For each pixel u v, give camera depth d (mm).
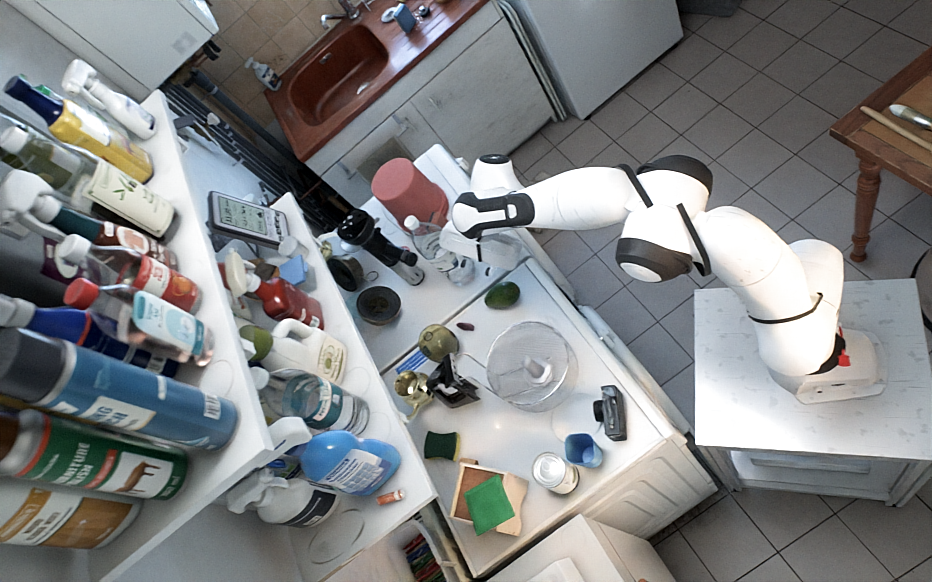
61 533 678
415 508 1008
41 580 698
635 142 2696
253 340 1012
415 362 1708
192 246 929
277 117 2622
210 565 921
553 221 1097
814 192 2231
